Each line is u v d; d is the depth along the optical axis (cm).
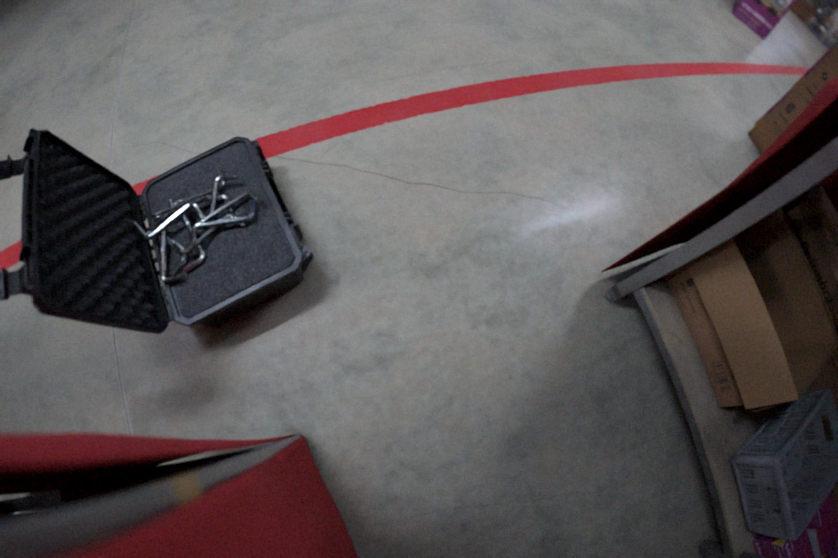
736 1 195.6
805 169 35.4
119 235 74.8
